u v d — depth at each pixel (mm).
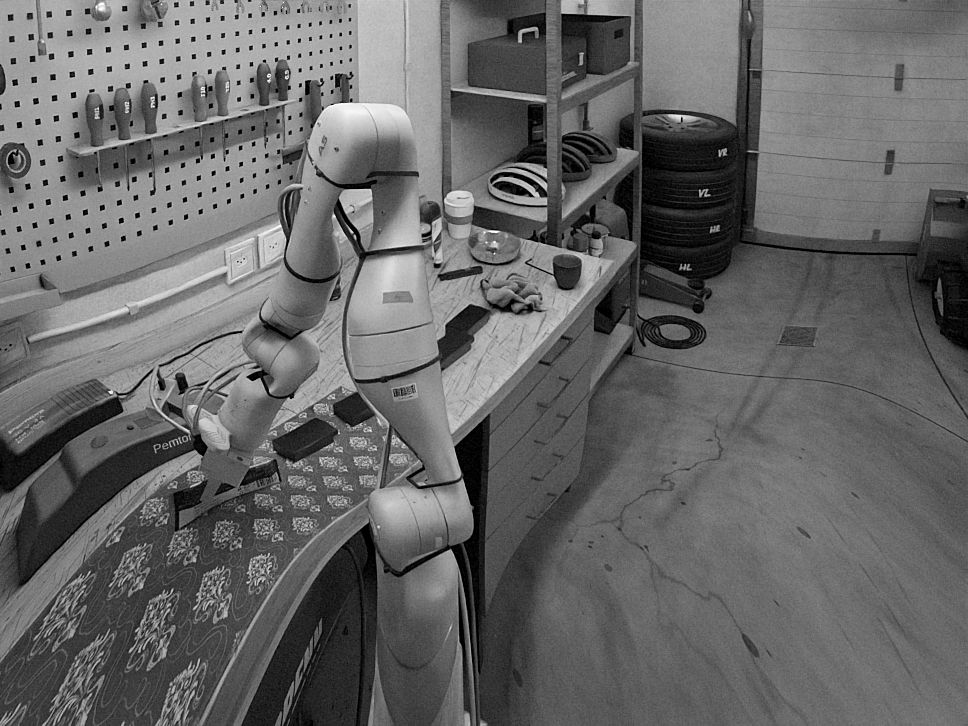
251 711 1163
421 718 558
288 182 1608
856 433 1961
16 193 1048
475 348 1372
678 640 1437
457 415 1143
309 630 1243
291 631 1220
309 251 729
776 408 2128
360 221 1871
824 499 1745
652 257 3427
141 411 967
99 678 702
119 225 1231
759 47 3712
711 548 1587
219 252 1459
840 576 1605
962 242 2643
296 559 751
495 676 1363
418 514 564
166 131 1270
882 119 3336
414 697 557
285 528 795
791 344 2604
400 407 615
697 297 3212
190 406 792
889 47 3306
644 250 3469
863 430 1975
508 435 1384
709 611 1483
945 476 1901
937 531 1765
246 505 834
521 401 1435
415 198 715
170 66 1327
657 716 1363
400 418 617
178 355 1294
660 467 1913
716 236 3364
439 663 564
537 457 1538
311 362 781
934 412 2094
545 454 1580
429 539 552
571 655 1392
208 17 1401
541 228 2924
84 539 802
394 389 617
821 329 2672
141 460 875
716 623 1471
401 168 723
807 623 1519
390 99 1972
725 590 1519
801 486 1767
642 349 2776
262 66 1482
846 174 3460
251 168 1510
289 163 1609
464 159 2348
